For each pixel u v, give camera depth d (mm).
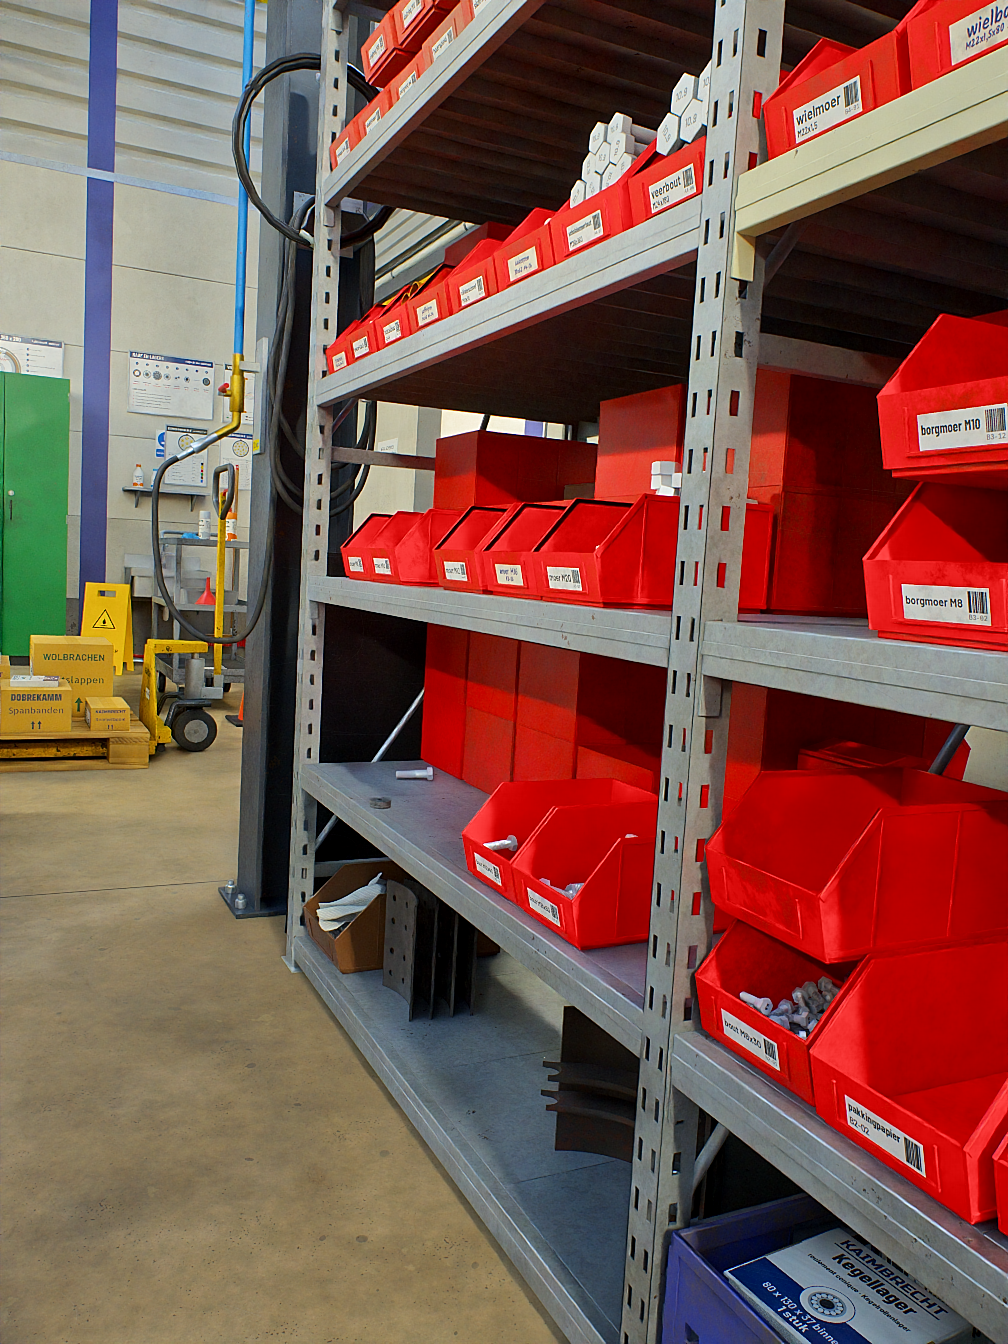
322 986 1991
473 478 2016
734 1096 894
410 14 1688
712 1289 925
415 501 6977
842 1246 1003
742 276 913
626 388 1834
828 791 1008
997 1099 696
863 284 1132
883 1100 752
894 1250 735
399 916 1913
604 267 1097
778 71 910
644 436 1488
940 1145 708
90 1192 1394
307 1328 1170
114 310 7631
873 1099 762
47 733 3930
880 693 752
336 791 1928
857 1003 832
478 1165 1384
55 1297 1196
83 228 7486
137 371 7737
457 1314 1206
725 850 962
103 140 7478
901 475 778
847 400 1257
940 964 868
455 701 2086
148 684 4431
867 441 1277
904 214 970
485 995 1935
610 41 1405
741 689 1293
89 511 7704
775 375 1241
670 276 1209
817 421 1241
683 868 959
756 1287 938
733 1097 895
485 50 1396
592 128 1732
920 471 762
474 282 1431
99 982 2065
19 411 7027
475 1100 1552
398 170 1940
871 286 1137
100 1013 1929
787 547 1242
